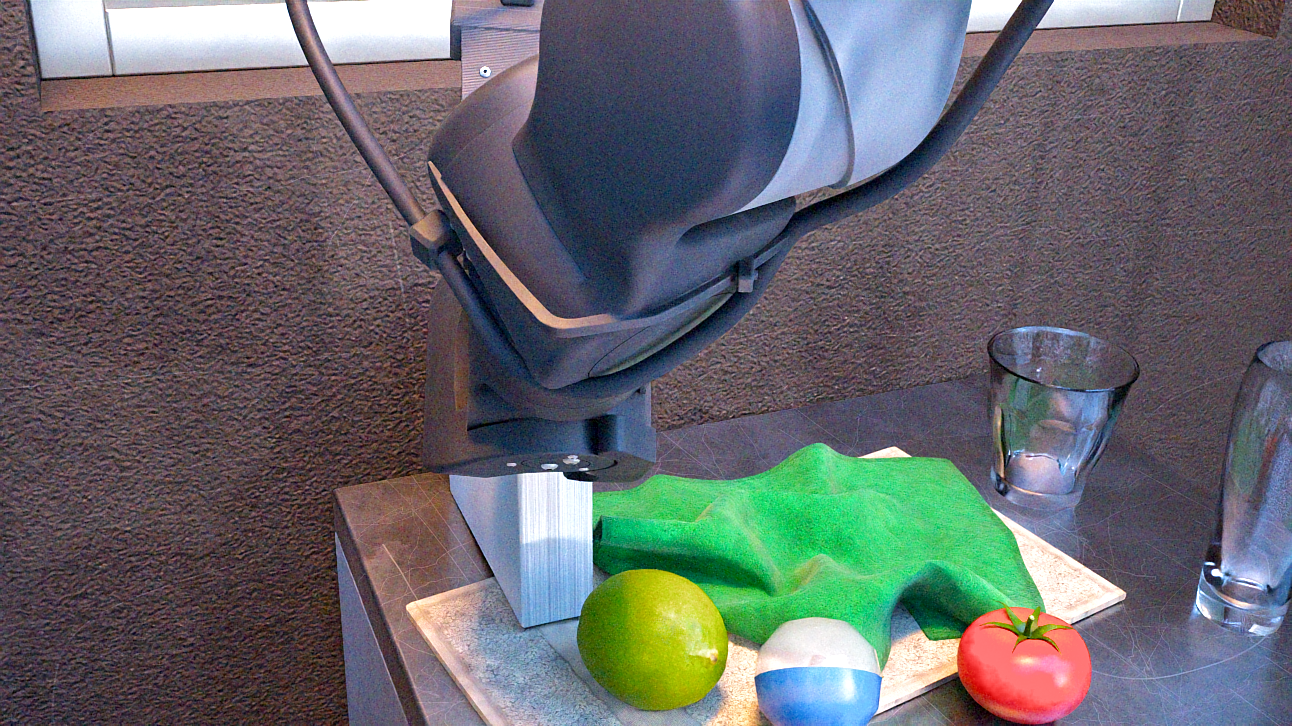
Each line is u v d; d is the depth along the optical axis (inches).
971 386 35.40
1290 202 38.61
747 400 33.32
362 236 27.19
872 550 27.20
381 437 29.41
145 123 24.47
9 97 23.33
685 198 9.92
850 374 34.38
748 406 33.42
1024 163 33.74
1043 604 25.35
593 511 28.63
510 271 11.83
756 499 27.33
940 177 32.80
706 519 25.26
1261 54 35.55
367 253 27.39
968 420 33.57
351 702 31.22
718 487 29.54
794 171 10.05
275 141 25.61
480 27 17.61
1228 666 24.81
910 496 29.39
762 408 33.64
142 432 27.04
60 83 25.50
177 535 28.37
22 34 22.99
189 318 26.42
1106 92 33.85
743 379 32.98
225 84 25.99
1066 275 36.09
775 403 33.75
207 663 30.07
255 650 30.45
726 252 11.49
